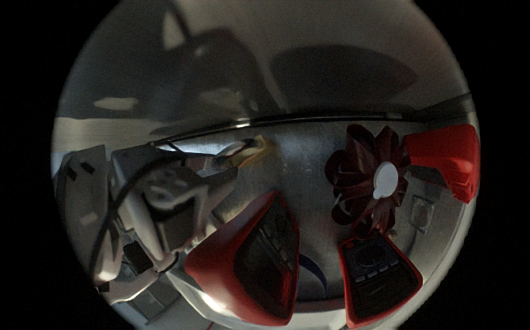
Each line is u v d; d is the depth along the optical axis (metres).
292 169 0.158
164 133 0.166
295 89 0.083
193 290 0.247
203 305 0.249
